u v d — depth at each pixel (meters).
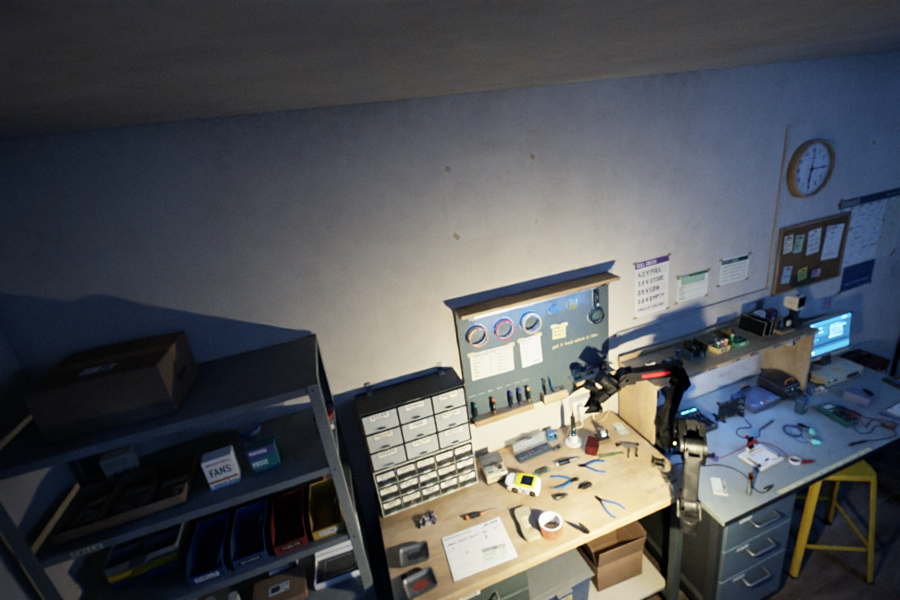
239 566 1.415
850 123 2.333
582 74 1.464
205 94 0.901
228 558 1.445
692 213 2.139
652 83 1.855
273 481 1.362
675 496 1.766
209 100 0.993
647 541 2.360
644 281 2.159
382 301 1.726
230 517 1.540
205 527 1.528
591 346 2.142
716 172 2.116
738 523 1.824
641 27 0.766
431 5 0.485
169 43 0.505
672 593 2.045
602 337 2.149
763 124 2.129
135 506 1.318
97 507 1.324
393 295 1.734
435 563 1.613
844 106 2.281
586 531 1.639
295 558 1.452
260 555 1.428
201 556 1.479
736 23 0.846
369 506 1.989
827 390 2.432
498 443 2.142
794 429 2.200
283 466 1.422
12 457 1.131
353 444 1.868
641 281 2.153
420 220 1.684
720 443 2.169
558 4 0.546
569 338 2.080
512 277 1.897
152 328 1.475
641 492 1.804
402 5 0.472
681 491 1.610
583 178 1.875
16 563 1.198
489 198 1.754
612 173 1.917
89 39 0.454
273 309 1.592
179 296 1.475
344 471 1.790
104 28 0.426
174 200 1.391
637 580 2.169
